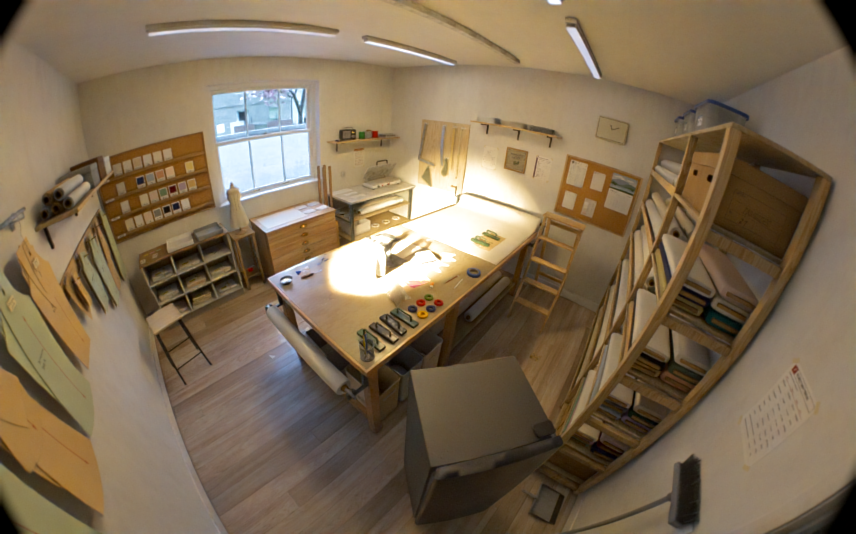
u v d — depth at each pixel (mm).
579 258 3267
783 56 327
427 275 2167
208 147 2391
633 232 2642
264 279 3339
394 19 1550
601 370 1433
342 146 3858
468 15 1372
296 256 3320
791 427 251
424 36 1981
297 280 1975
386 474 1627
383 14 1443
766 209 496
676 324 804
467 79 3249
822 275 287
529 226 3160
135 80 1423
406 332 1623
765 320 541
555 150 2956
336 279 2028
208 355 2248
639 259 1845
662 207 1675
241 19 1172
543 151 3057
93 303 1008
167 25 841
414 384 1031
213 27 1074
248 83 2471
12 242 318
